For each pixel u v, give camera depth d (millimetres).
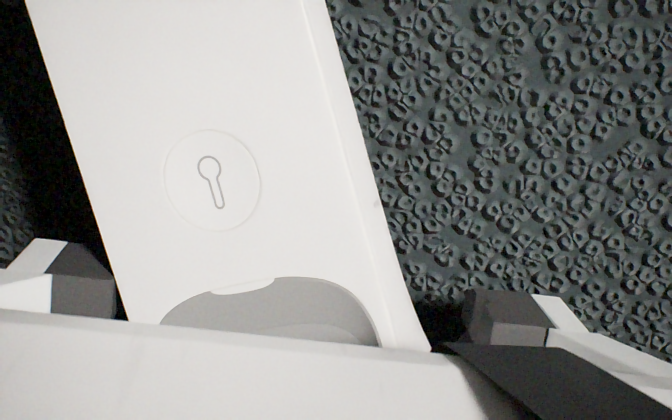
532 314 126
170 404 68
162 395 69
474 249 146
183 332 82
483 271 147
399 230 147
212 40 104
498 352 86
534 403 70
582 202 138
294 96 103
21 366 70
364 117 139
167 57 106
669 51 125
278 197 107
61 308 116
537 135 135
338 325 110
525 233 143
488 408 75
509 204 141
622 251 141
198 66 106
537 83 131
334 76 106
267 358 78
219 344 79
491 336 121
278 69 103
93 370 71
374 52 134
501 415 74
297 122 104
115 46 108
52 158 155
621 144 133
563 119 133
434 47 132
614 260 142
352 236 106
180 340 79
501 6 127
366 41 133
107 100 110
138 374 71
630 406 72
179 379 72
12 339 74
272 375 75
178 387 70
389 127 139
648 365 110
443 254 148
